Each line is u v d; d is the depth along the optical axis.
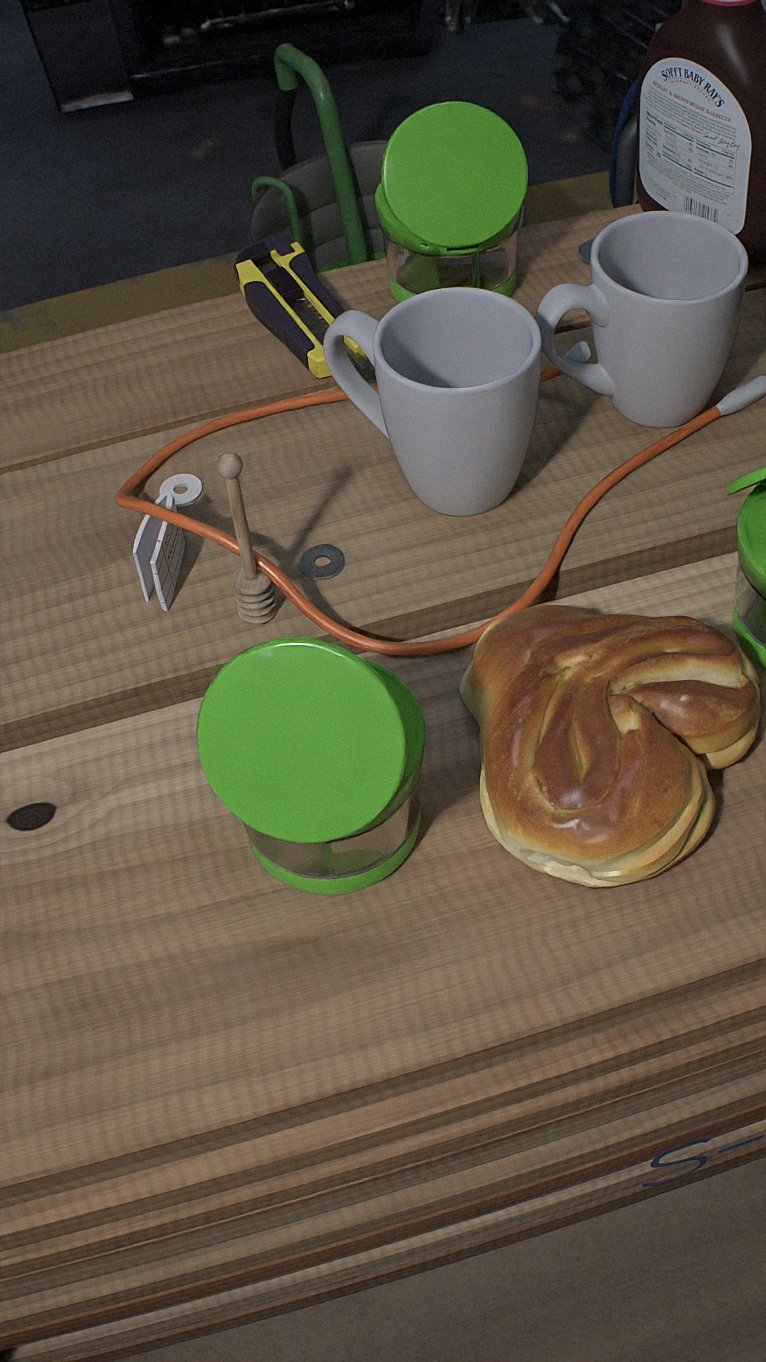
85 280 2.100
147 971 0.638
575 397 0.844
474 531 0.784
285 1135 0.619
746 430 0.819
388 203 0.824
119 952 0.644
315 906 0.652
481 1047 0.607
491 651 0.685
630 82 2.214
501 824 0.646
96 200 2.230
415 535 0.785
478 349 0.776
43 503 0.820
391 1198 0.706
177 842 0.678
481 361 0.782
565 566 0.765
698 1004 0.643
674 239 0.793
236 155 2.279
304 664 0.574
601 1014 0.616
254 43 2.287
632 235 0.790
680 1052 0.661
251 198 2.199
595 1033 0.631
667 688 0.653
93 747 0.714
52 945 0.648
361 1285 0.792
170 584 0.764
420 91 2.366
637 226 0.786
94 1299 0.687
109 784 0.700
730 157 0.840
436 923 0.643
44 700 0.734
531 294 0.905
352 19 2.297
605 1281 0.884
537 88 2.351
